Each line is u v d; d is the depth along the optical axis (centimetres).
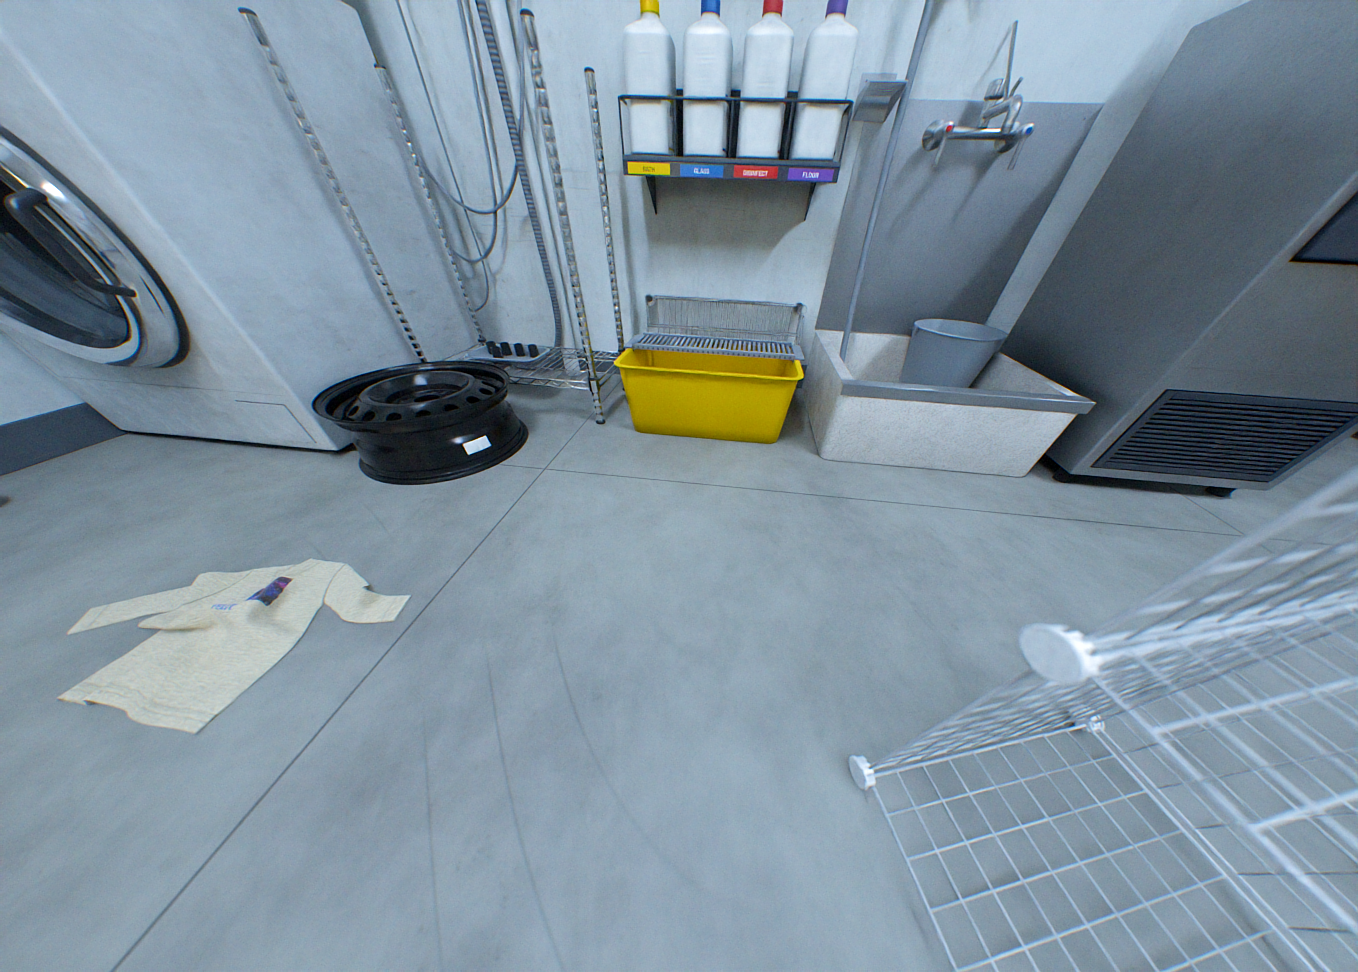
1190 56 78.8
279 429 93.2
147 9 60.1
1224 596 19.4
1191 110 77.5
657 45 83.6
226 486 86.6
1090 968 34.2
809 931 35.3
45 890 35.6
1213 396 78.4
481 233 128.0
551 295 129.1
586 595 65.6
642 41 83.4
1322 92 59.3
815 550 76.7
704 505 87.4
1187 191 76.6
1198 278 73.0
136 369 85.9
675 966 33.4
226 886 36.3
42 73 52.1
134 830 39.2
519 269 134.5
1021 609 66.6
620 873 38.0
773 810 42.5
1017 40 87.2
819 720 50.4
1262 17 67.7
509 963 33.2
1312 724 52.4
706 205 115.4
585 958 33.6
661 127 92.8
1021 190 104.5
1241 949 35.4
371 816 40.8
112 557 68.5
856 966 33.8
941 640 60.9
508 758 45.6
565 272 133.4
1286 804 44.8
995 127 93.3
